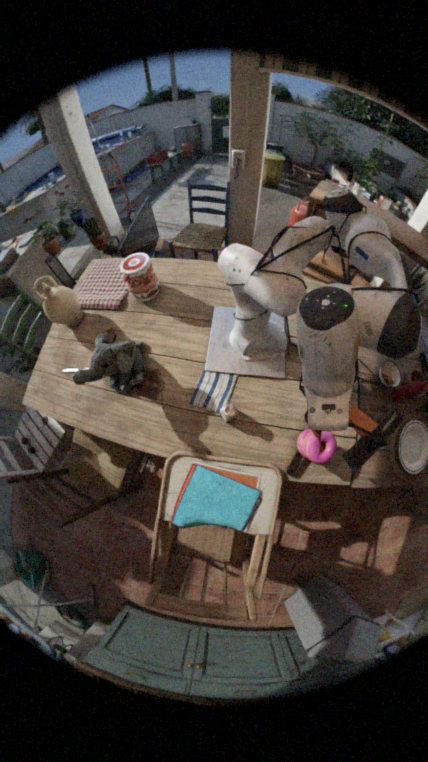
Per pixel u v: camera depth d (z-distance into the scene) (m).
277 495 0.621
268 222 2.241
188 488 0.632
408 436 0.676
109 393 0.760
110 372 0.612
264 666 0.411
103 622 0.780
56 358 0.813
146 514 1.244
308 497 1.279
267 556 0.538
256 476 0.650
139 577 1.056
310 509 1.248
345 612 0.548
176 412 0.738
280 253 0.482
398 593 0.827
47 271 1.520
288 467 0.666
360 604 0.869
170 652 0.499
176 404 0.747
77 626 0.708
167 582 1.054
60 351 0.824
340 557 1.091
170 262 0.981
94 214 1.515
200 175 2.894
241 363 0.784
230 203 1.381
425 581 0.796
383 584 0.917
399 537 1.082
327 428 0.287
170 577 1.074
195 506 0.612
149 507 1.262
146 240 1.716
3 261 0.963
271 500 0.624
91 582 0.987
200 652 0.543
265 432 0.714
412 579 0.860
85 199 1.319
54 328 0.869
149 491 1.301
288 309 0.457
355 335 0.219
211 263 0.972
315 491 1.291
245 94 0.470
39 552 1.018
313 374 0.282
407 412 0.722
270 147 2.772
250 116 0.636
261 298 0.475
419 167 1.859
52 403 0.743
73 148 0.751
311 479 0.656
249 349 0.754
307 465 0.673
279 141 2.823
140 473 1.217
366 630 0.366
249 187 1.208
